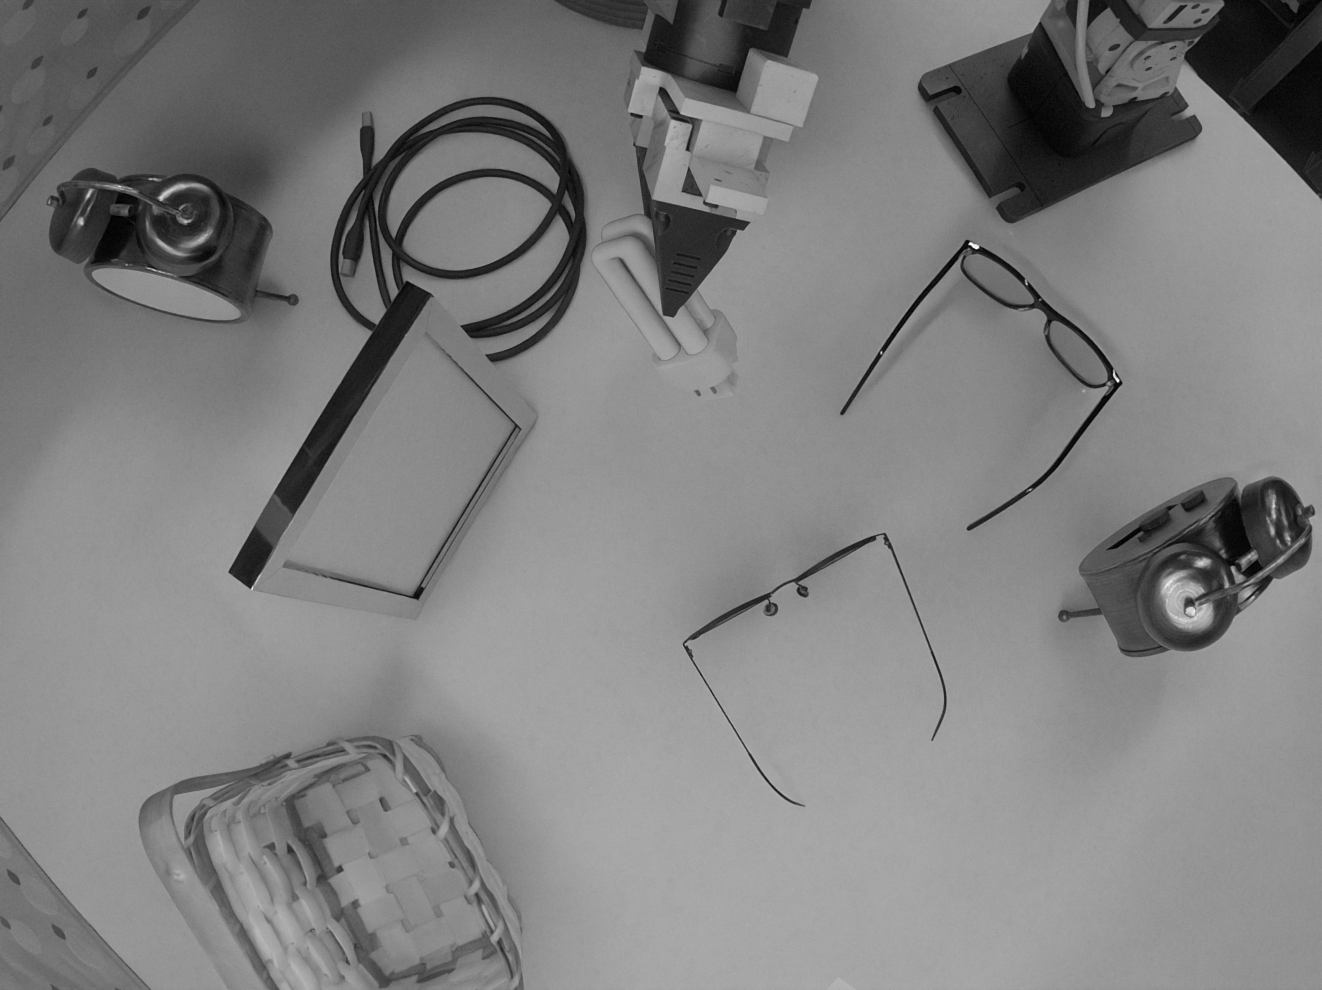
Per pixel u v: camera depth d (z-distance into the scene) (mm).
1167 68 509
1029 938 560
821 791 573
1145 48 474
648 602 588
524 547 592
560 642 585
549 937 561
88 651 581
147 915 558
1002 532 595
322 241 619
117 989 520
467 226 620
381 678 581
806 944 560
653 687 582
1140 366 610
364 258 617
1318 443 604
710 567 591
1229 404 607
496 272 616
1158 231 623
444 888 561
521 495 597
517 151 627
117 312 613
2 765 569
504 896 509
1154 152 621
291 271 616
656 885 565
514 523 594
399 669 582
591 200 622
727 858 568
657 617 587
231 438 601
